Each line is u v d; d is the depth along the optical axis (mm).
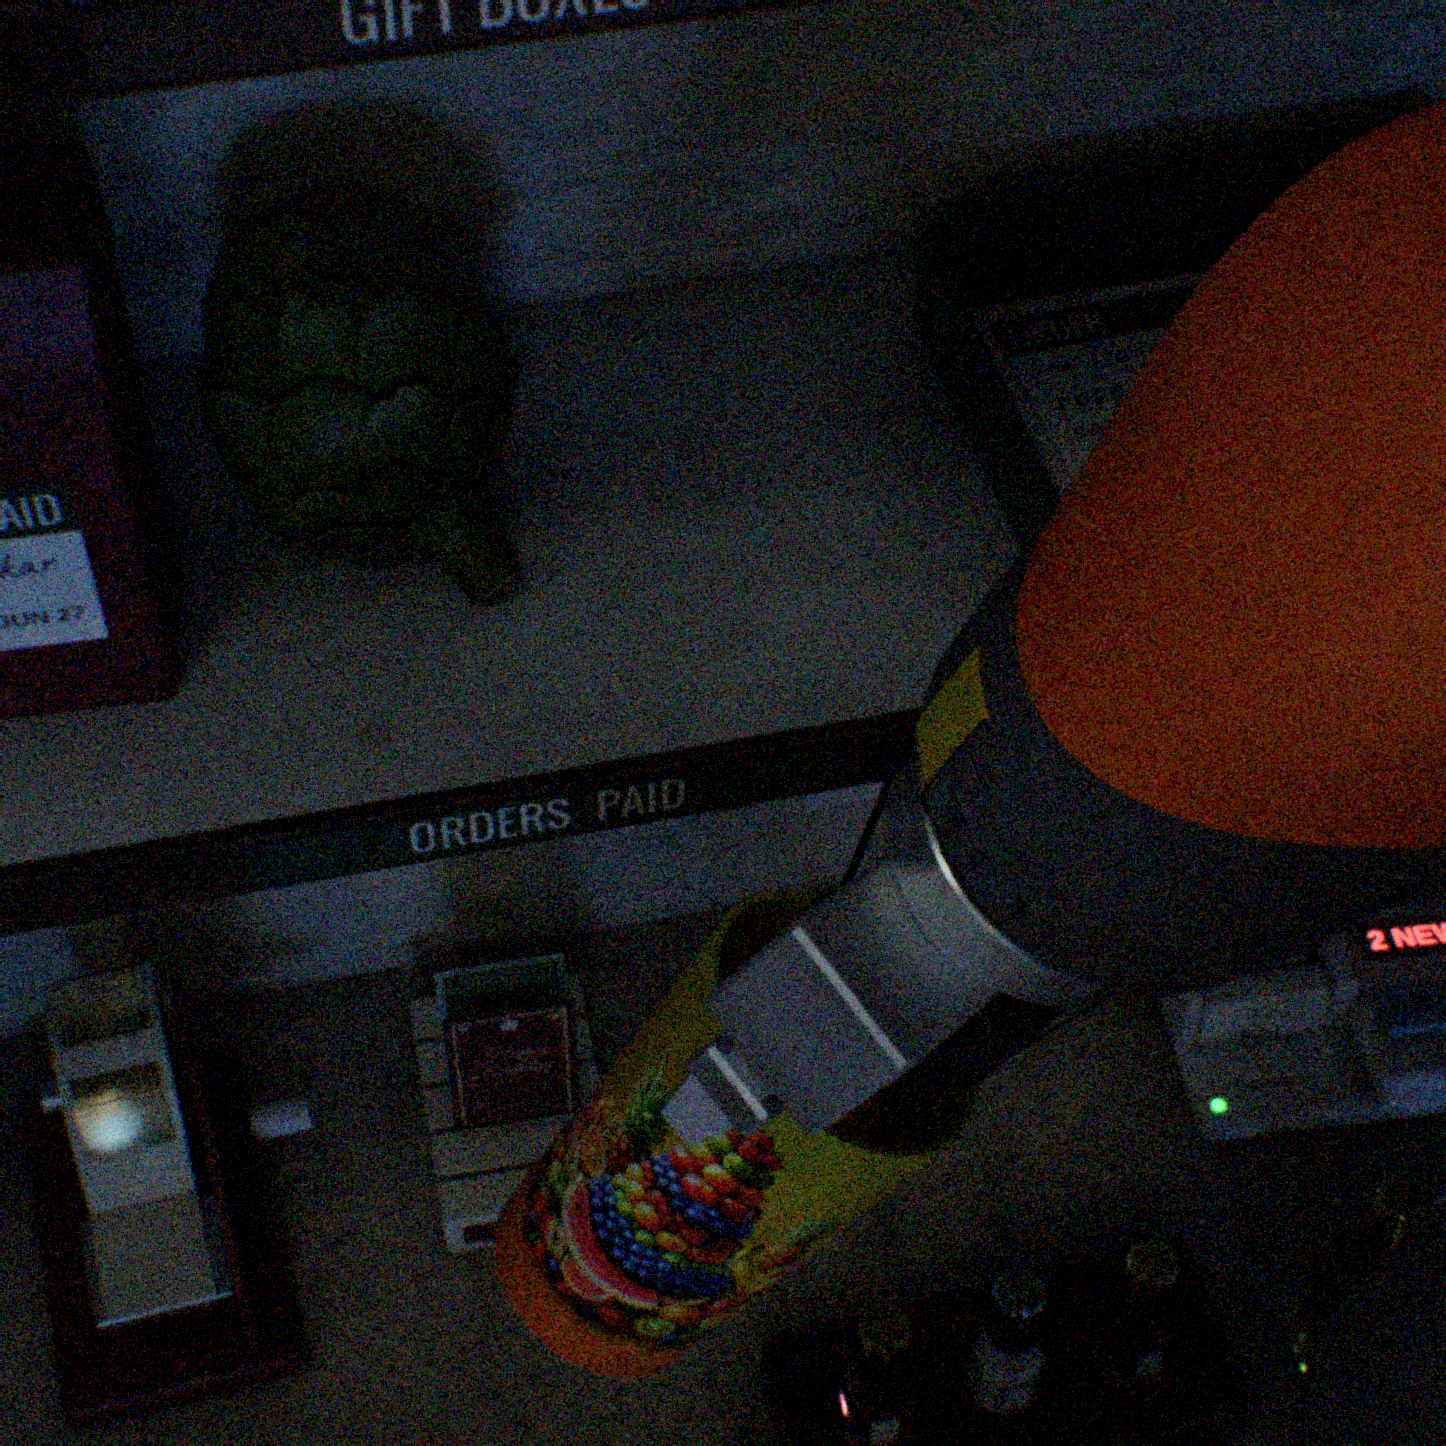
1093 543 516
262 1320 1020
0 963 1086
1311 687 472
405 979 1144
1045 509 784
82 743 769
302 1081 1110
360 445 755
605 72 833
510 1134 1066
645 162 862
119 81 557
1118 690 512
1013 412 803
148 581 744
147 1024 987
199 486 838
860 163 882
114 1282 971
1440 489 442
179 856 744
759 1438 1007
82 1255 1038
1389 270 454
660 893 1152
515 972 1035
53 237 681
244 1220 1020
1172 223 888
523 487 838
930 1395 1016
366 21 560
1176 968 559
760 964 591
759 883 1163
